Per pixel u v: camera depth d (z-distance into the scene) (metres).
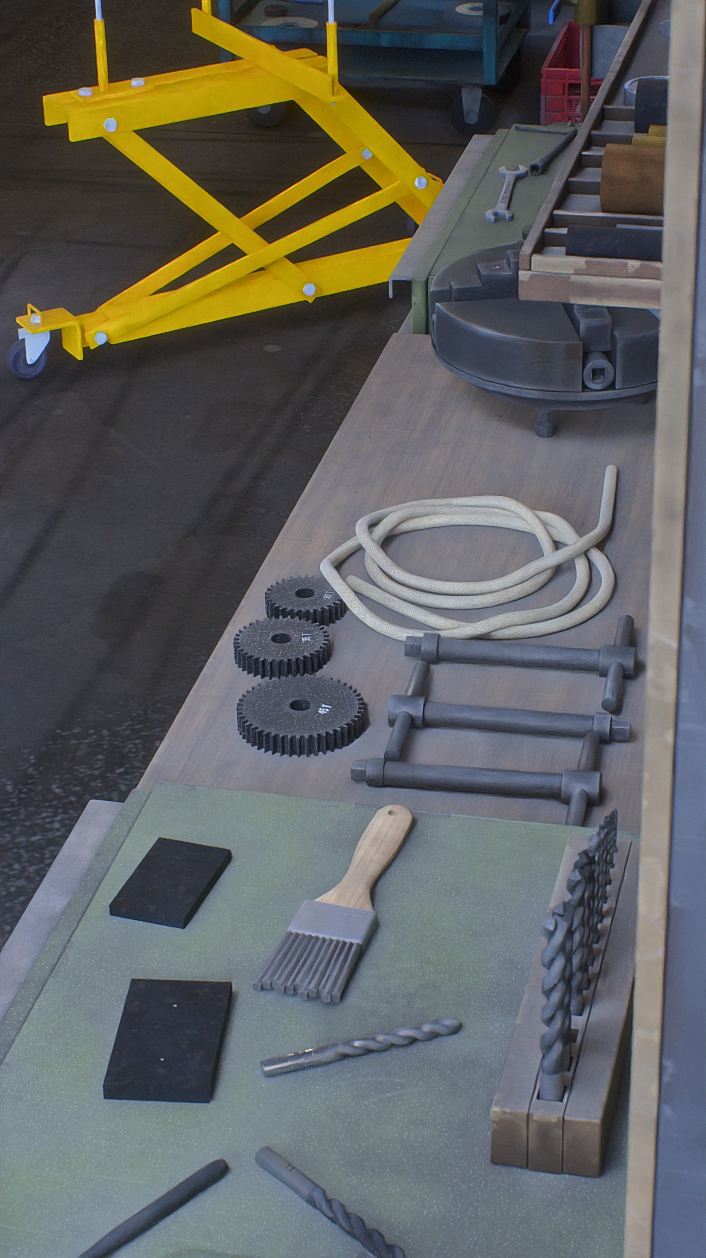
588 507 2.206
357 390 4.418
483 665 1.973
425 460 2.295
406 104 5.814
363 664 1.978
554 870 1.641
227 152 5.545
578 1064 1.407
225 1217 1.364
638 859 1.579
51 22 6.470
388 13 5.744
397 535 2.167
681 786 0.771
